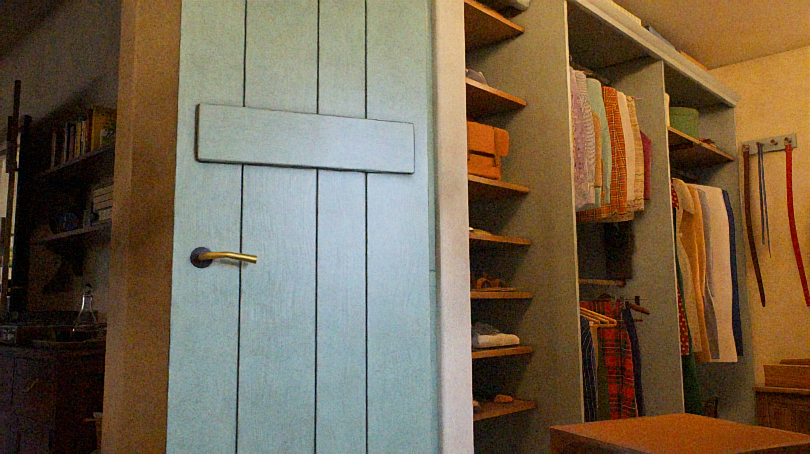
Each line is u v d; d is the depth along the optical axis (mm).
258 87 1526
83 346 2474
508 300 2721
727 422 1822
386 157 1596
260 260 1480
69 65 3701
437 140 1725
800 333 3855
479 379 2788
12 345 2806
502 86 2835
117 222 1923
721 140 4217
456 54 1805
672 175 4417
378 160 1588
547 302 2593
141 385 1859
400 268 1596
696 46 3947
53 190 3710
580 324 2689
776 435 1636
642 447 1514
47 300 3627
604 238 3501
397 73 1656
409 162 1616
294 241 1512
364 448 1511
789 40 3871
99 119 2894
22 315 3896
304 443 1465
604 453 1597
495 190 2625
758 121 4110
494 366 2741
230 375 1427
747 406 3982
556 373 2539
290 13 1575
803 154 3922
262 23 1548
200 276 1430
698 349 3484
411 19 1689
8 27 4215
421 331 1595
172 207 1977
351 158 1564
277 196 1511
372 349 1546
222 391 1417
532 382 2609
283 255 1499
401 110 1648
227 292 1446
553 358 2554
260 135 1494
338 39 1611
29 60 4222
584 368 2657
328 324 1516
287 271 1498
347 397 1512
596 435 1659
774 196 4011
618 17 2959
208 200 1455
